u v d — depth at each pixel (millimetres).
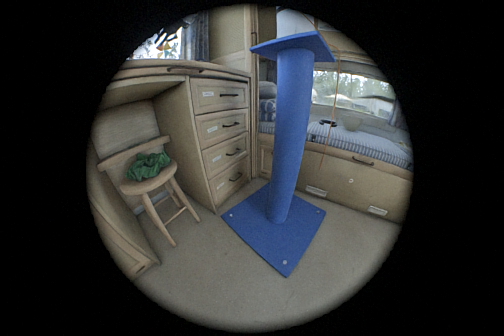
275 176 507
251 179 1057
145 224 617
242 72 538
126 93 278
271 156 924
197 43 589
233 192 896
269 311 297
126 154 438
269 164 968
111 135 442
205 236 598
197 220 661
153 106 600
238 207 771
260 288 382
